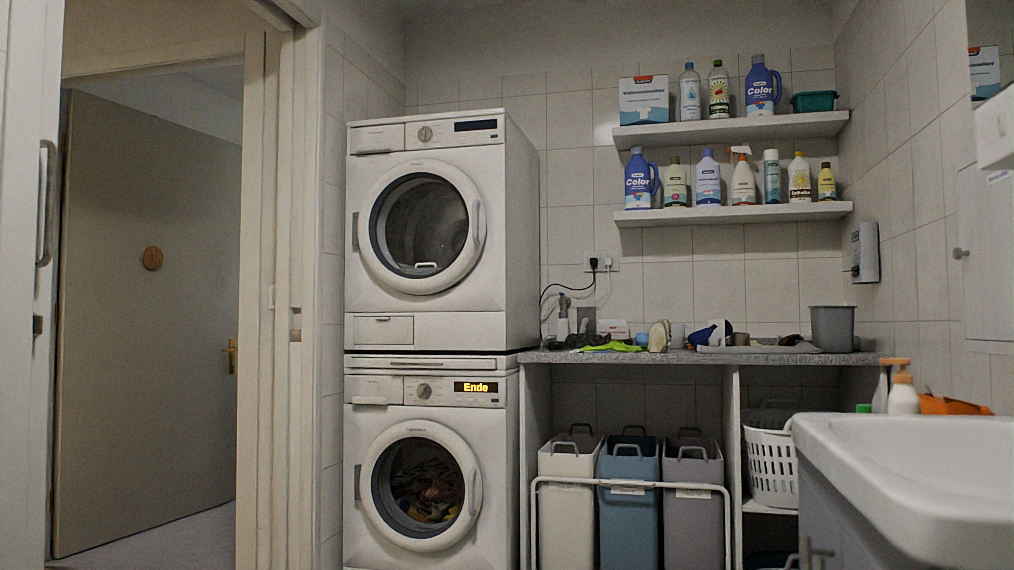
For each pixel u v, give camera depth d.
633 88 2.555
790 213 2.342
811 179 2.531
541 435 2.487
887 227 1.954
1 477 1.132
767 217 2.430
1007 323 1.250
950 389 1.523
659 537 2.432
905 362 1.107
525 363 2.239
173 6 2.540
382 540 2.225
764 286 2.552
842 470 0.713
